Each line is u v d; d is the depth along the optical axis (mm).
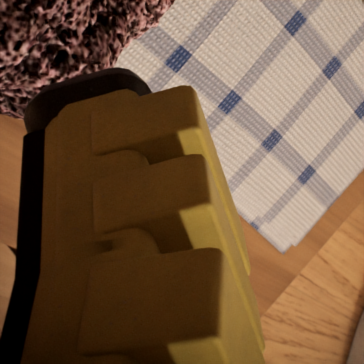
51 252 87
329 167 320
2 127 227
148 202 87
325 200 330
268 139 290
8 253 1624
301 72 283
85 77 104
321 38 280
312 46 280
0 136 228
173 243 88
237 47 259
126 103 99
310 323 494
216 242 88
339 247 468
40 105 103
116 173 92
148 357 76
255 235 320
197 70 254
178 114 95
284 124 291
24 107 154
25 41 141
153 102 98
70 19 147
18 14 140
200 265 80
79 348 77
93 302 80
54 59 149
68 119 100
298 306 476
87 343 76
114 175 91
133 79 103
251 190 299
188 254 81
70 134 98
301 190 317
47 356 77
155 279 80
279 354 492
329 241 459
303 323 489
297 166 308
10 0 139
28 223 92
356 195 346
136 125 96
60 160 96
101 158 94
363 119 316
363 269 497
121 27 158
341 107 305
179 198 86
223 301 78
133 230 86
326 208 333
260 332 98
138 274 81
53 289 83
